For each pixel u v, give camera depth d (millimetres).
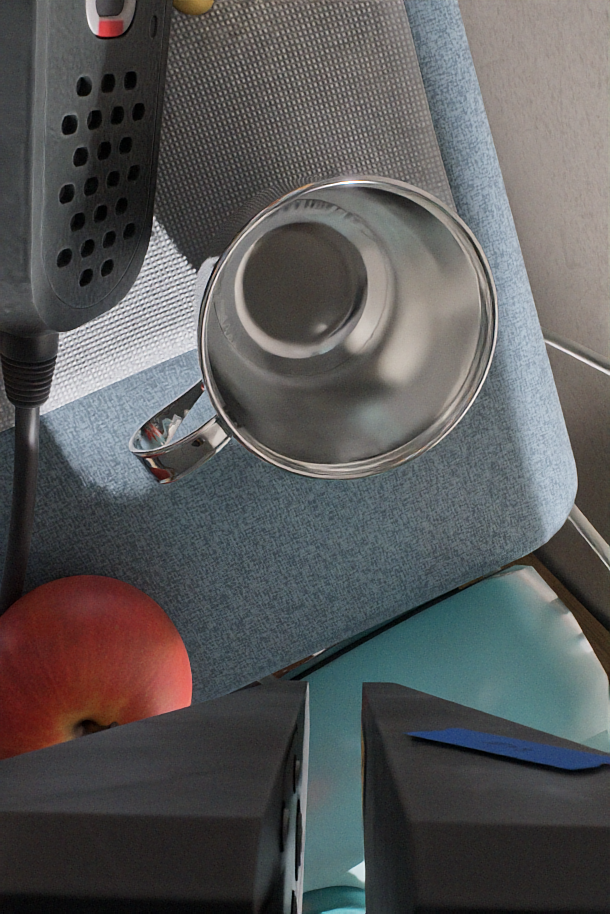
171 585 300
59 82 177
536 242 603
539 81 505
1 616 261
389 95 255
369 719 107
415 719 93
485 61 560
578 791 58
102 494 282
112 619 247
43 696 236
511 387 302
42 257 191
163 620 261
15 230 184
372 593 321
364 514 307
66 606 247
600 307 553
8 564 262
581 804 54
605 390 598
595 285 546
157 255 257
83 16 178
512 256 286
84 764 65
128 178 220
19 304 194
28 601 255
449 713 99
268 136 252
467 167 270
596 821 50
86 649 239
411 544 317
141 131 214
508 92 547
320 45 246
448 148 266
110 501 284
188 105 244
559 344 473
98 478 280
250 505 296
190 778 60
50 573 288
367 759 112
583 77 459
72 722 242
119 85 198
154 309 262
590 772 65
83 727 247
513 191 603
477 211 276
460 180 271
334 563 312
